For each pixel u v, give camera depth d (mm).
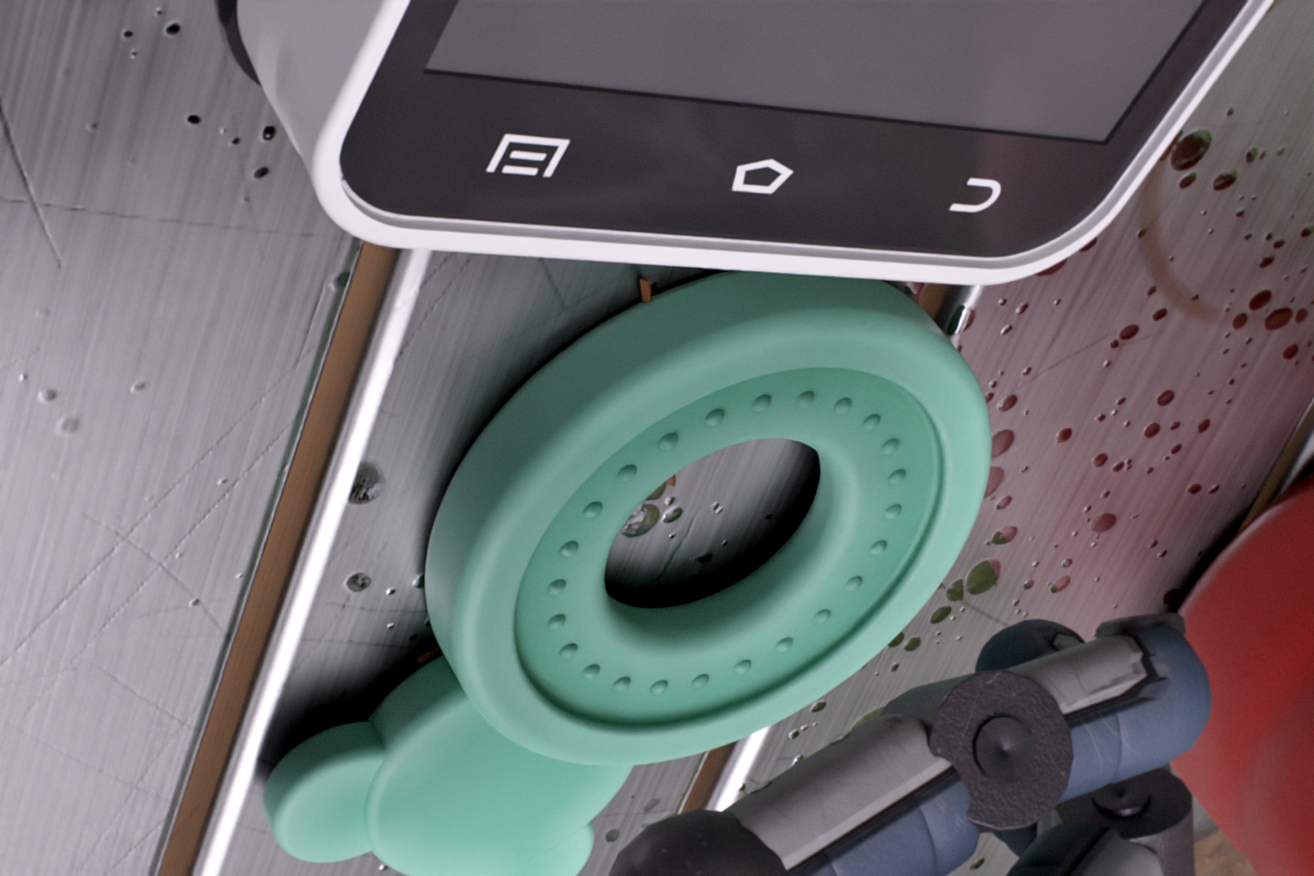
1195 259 340
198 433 287
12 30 245
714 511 332
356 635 318
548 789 337
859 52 220
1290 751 367
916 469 327
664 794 366
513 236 219
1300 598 370
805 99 222
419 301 288
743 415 307
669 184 223
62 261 265
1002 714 241
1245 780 377
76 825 319
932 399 317
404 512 308
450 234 216
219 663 311
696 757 363
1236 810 383
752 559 341
